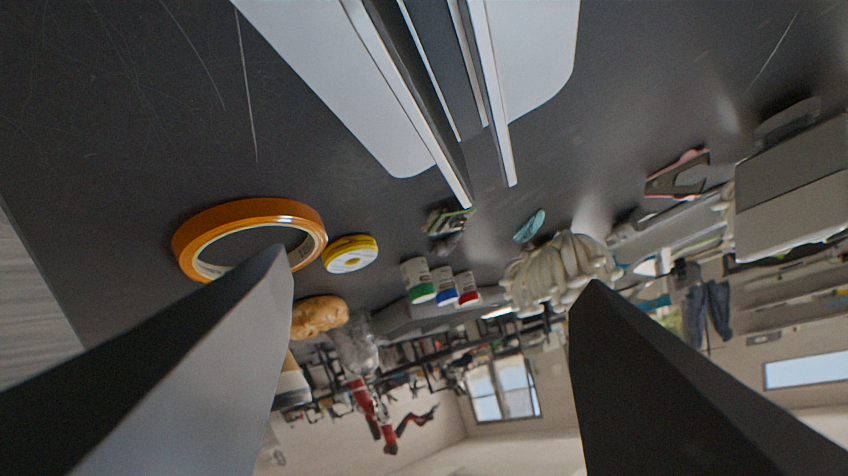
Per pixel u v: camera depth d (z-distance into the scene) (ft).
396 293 1.563
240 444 0.218
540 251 1.457
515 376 22.824
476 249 1.300
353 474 22.894
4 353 6.589
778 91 0.833
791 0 0.557
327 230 0.818
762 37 0.623
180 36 0.348
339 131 0.533
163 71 0.375
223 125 0.461
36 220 0.521
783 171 0.913
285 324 0.249
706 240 2.855
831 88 0.904
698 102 0.771
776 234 0.959
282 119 0.481
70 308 0.805
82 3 0.302
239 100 0.434
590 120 0.710
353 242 0.884
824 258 12.058
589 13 0.466
